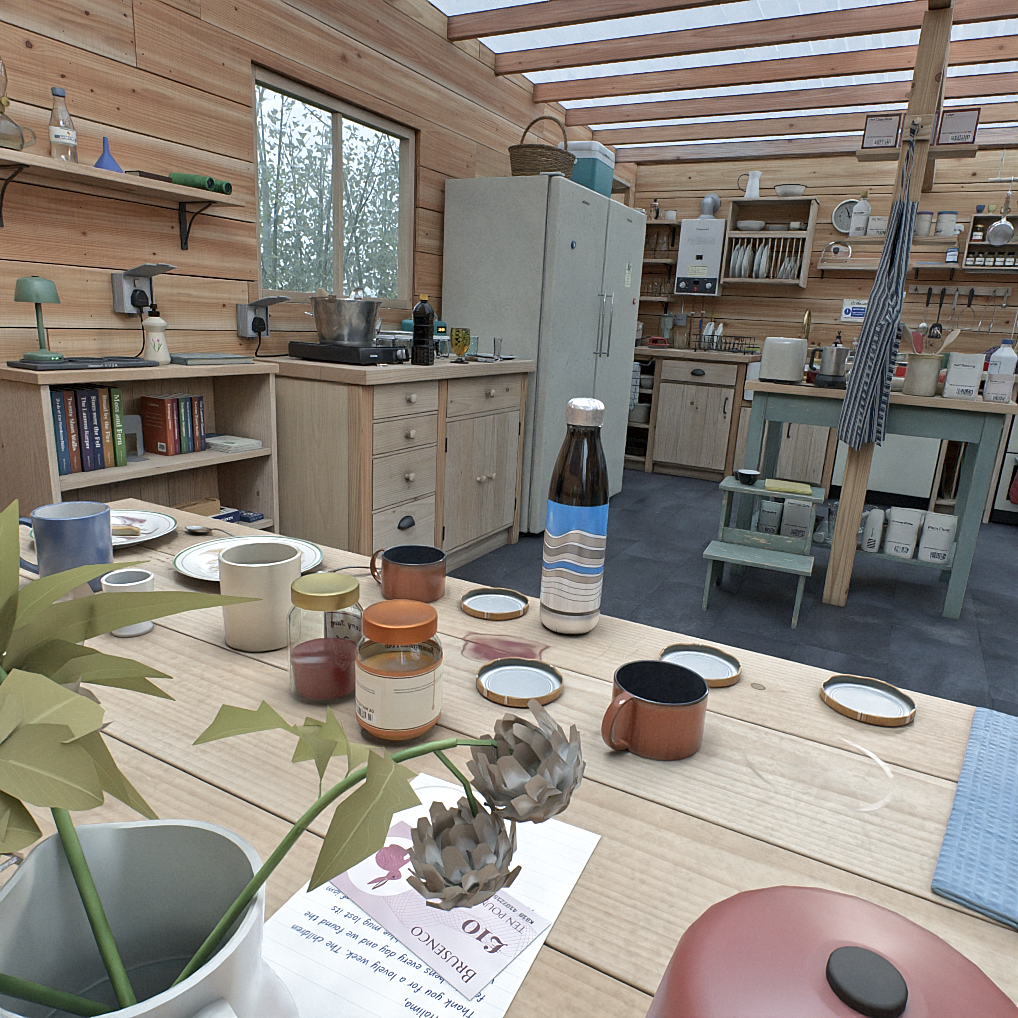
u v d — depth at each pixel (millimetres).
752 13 3223
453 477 3060
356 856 221
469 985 392
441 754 270
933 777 605
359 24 2942
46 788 243
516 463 3545
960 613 3072
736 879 480
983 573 3622
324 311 2618
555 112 4472
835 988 156
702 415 5312
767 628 2806
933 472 4713
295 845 488
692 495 4941
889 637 2786
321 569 1002
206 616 833
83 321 2175
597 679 738
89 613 358
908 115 2620
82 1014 269
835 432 4934
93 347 2214
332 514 2633
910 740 658
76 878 289
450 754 599
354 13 2909
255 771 563
